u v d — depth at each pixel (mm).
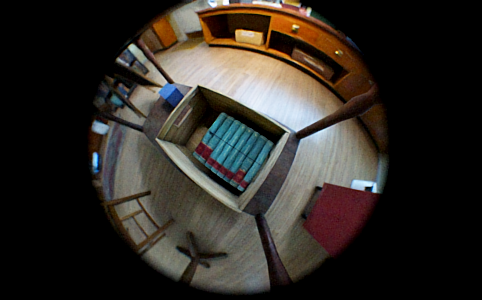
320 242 170
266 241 170
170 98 397
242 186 242
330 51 307
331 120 188
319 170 526
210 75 737
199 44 982
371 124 408
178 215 494
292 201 496
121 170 576
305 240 393
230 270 344
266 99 652
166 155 412
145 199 513
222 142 268
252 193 193
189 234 434
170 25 660
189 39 1141
